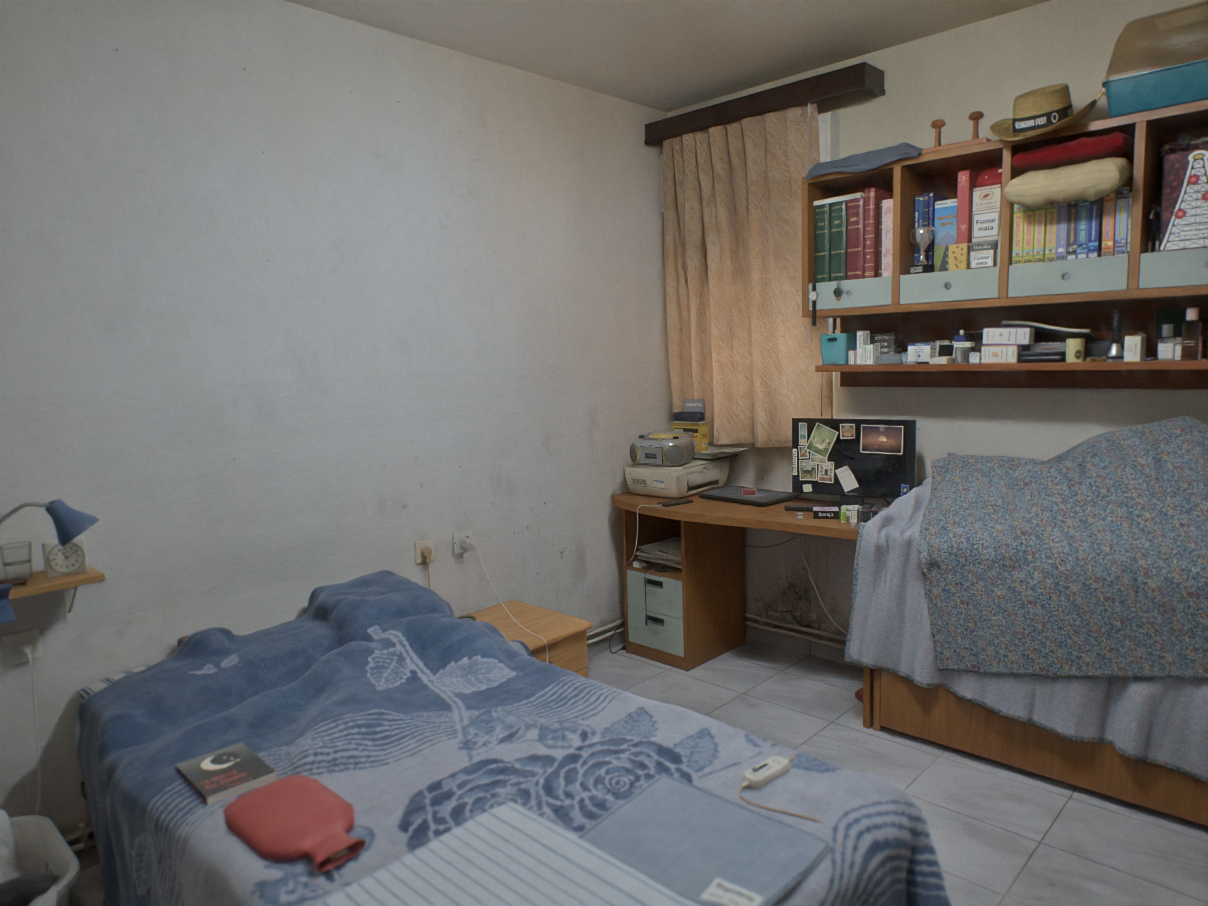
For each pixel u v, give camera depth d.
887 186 3.227
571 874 1.412
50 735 2.234
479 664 2.282
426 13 2.703
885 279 3.009
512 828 1.554
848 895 1.426
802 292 3.247
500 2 2.638
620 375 3.817
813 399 3.457
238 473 2.560
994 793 2.539
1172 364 2.462
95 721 2.044
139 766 1.852
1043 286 2.647
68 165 2.181
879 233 3.067
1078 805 2.459
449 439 3.135
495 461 3.306
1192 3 2.510
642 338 3.913
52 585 2.053
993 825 2.374
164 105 2.340
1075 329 2.671
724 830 1.524
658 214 3.941
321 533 2.776
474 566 3.262
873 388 3.371
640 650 3.757
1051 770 2.559
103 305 2.261
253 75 2.515
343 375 2.798
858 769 2.709
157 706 2.069
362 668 2.243
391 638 2.374
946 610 2.678
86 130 2.205
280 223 2.606
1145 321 2.673
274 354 2.619
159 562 2.408
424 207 2.988
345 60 2.730
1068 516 2.513
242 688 2.197
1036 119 2.533
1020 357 2.769
